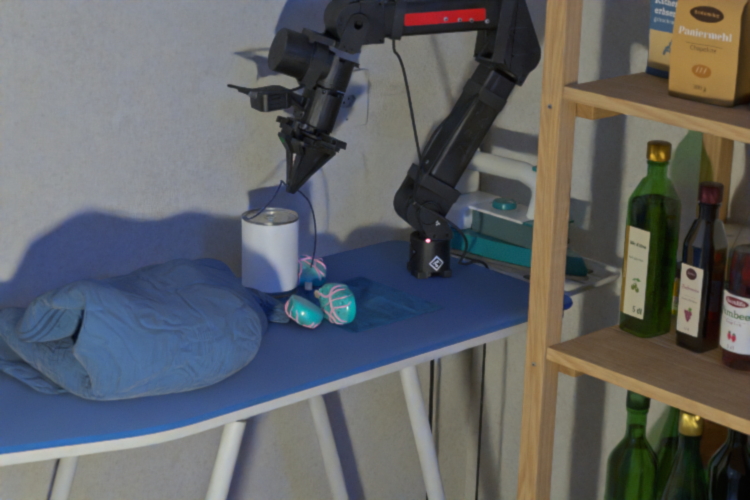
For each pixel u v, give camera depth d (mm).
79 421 2047
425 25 2481
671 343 2425
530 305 2401
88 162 2423
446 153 2549
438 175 2554
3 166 2329
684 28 2215
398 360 2296
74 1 2345
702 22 2194
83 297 2064
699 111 2171
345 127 2730
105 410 2081
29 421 2042
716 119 2132
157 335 2090
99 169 2438
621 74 2728
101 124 2423
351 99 2735
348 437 2915
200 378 2120
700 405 2219
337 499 2727
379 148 2805
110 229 2476
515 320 2443
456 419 3096
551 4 2277
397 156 2837
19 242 2375
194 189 2564
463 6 2491
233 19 2538
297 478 2855
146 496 2640
